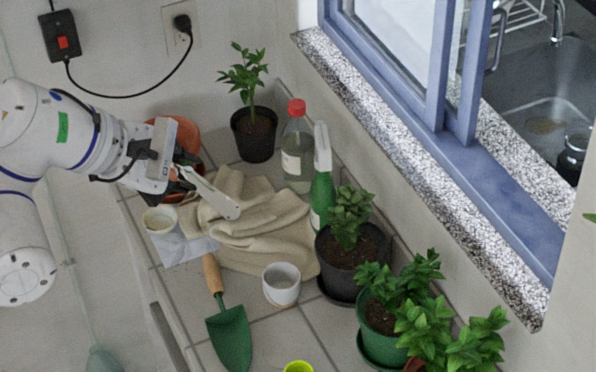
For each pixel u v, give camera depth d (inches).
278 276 65.70
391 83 63.09
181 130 72.84
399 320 50.80
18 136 47.68
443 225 55.87
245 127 74.18
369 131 61.98
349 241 61.18
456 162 57.69
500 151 60.07
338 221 59.75
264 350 62.15
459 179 57.23
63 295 83.81
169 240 69.63
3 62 66.20
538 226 53.57
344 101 64.40
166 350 92.16
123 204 72.61
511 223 53.80
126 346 92.22
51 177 74.63
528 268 52.89
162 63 72.17
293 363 58.50
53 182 75.05
